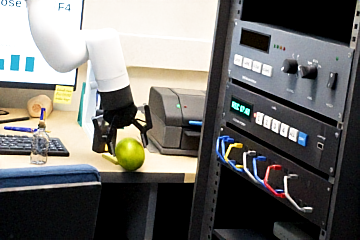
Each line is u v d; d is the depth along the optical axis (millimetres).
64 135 2277
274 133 1692
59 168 1346
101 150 2117
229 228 2044
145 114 1952
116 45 1878
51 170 1335
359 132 1425
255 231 1976
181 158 2177
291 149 1627
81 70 2616
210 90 1942
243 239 1907
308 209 1544
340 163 1427
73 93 2622
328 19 2018
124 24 2635
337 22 2029
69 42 1866
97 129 1936
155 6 2660
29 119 2426
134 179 1992
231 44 1899
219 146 1930
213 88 1944
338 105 1482
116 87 1893
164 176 2020
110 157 2054
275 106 1692
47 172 1330
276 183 1677
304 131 1585
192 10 2711
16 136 2115
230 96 1886
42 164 1953
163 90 2293
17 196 1275
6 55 2324
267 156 1716
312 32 1750
